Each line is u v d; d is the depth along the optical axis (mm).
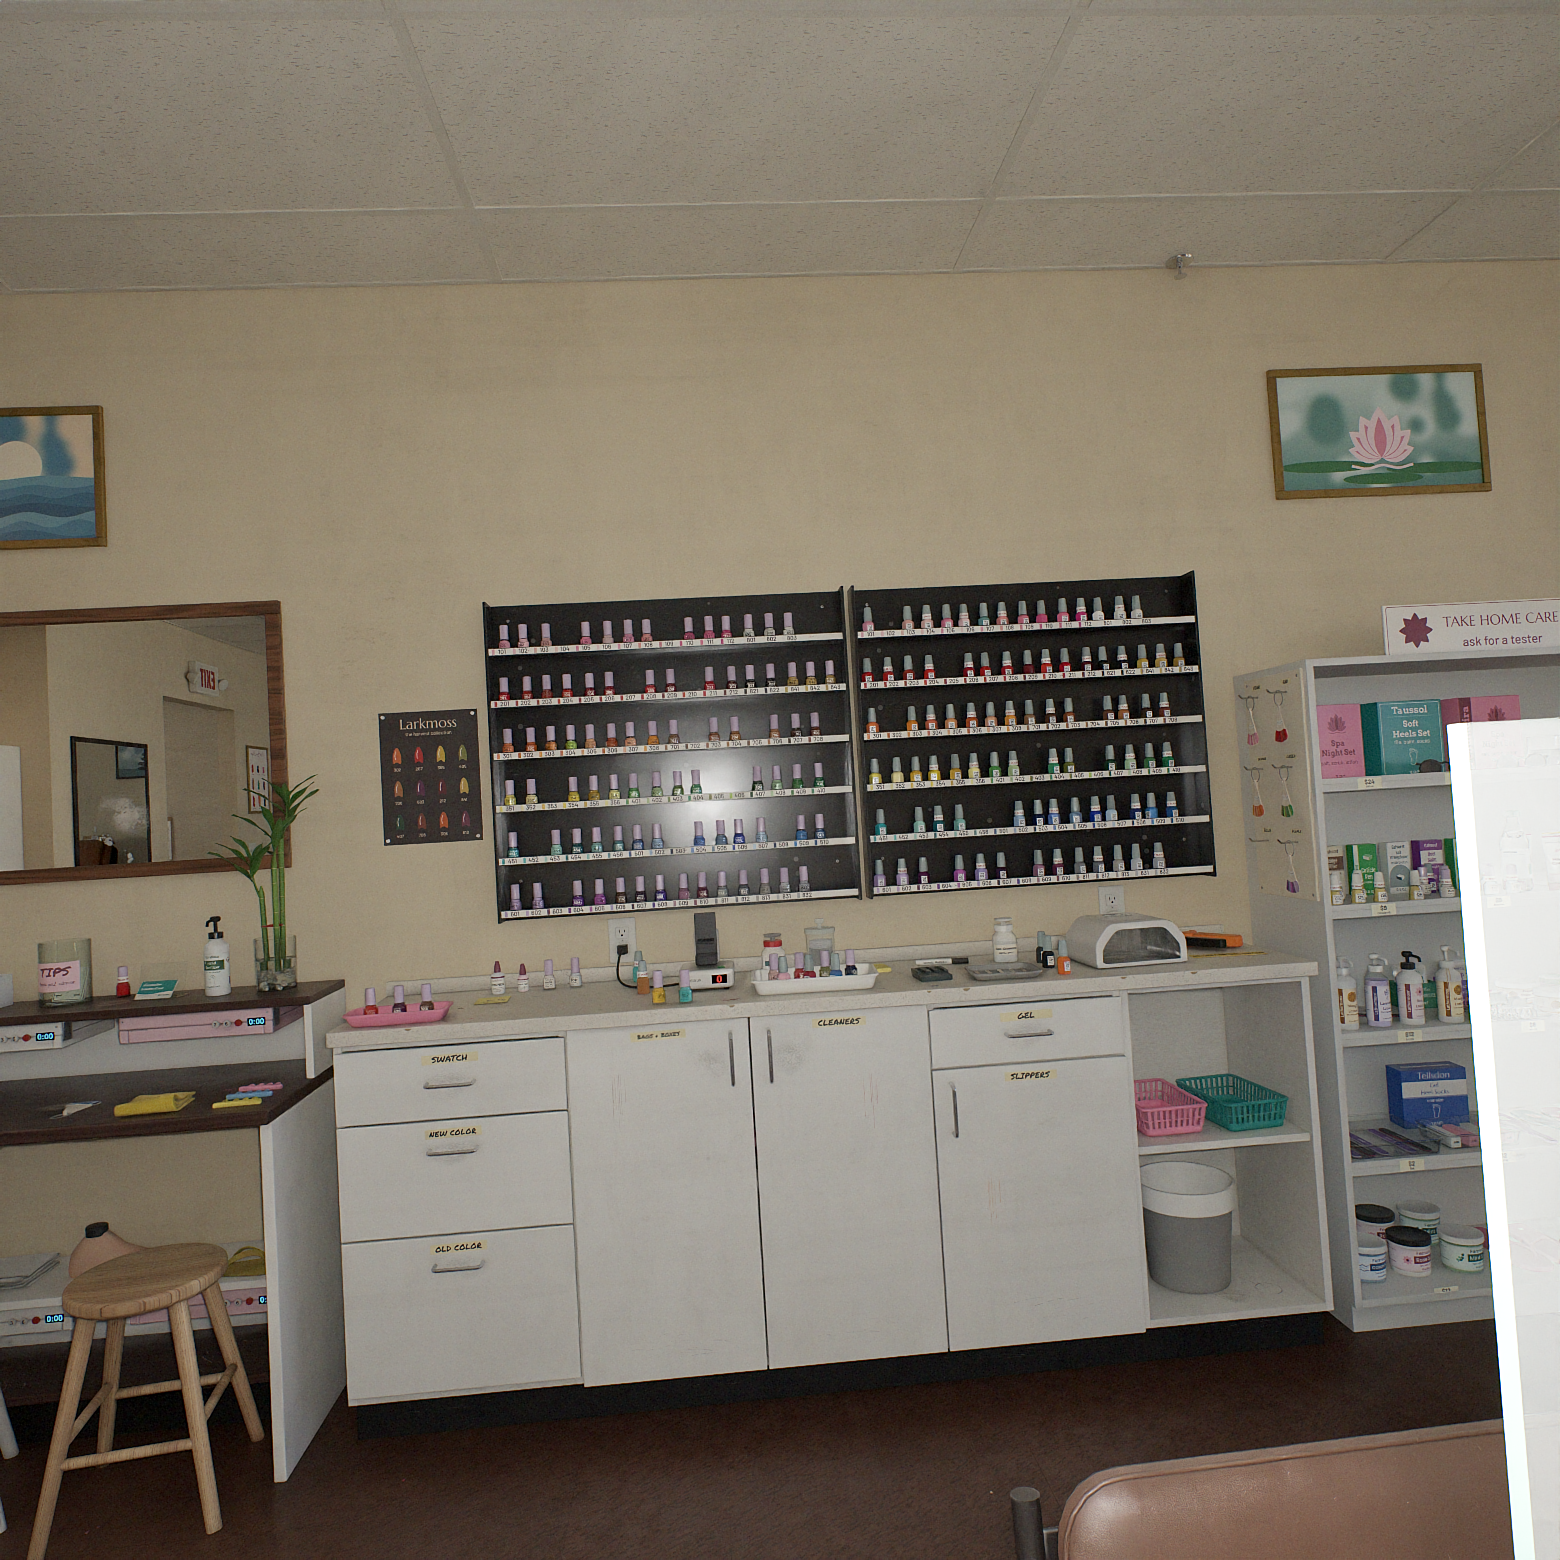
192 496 2706
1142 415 2893
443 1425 2319
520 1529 1985
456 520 2750
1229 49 2054
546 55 1964
